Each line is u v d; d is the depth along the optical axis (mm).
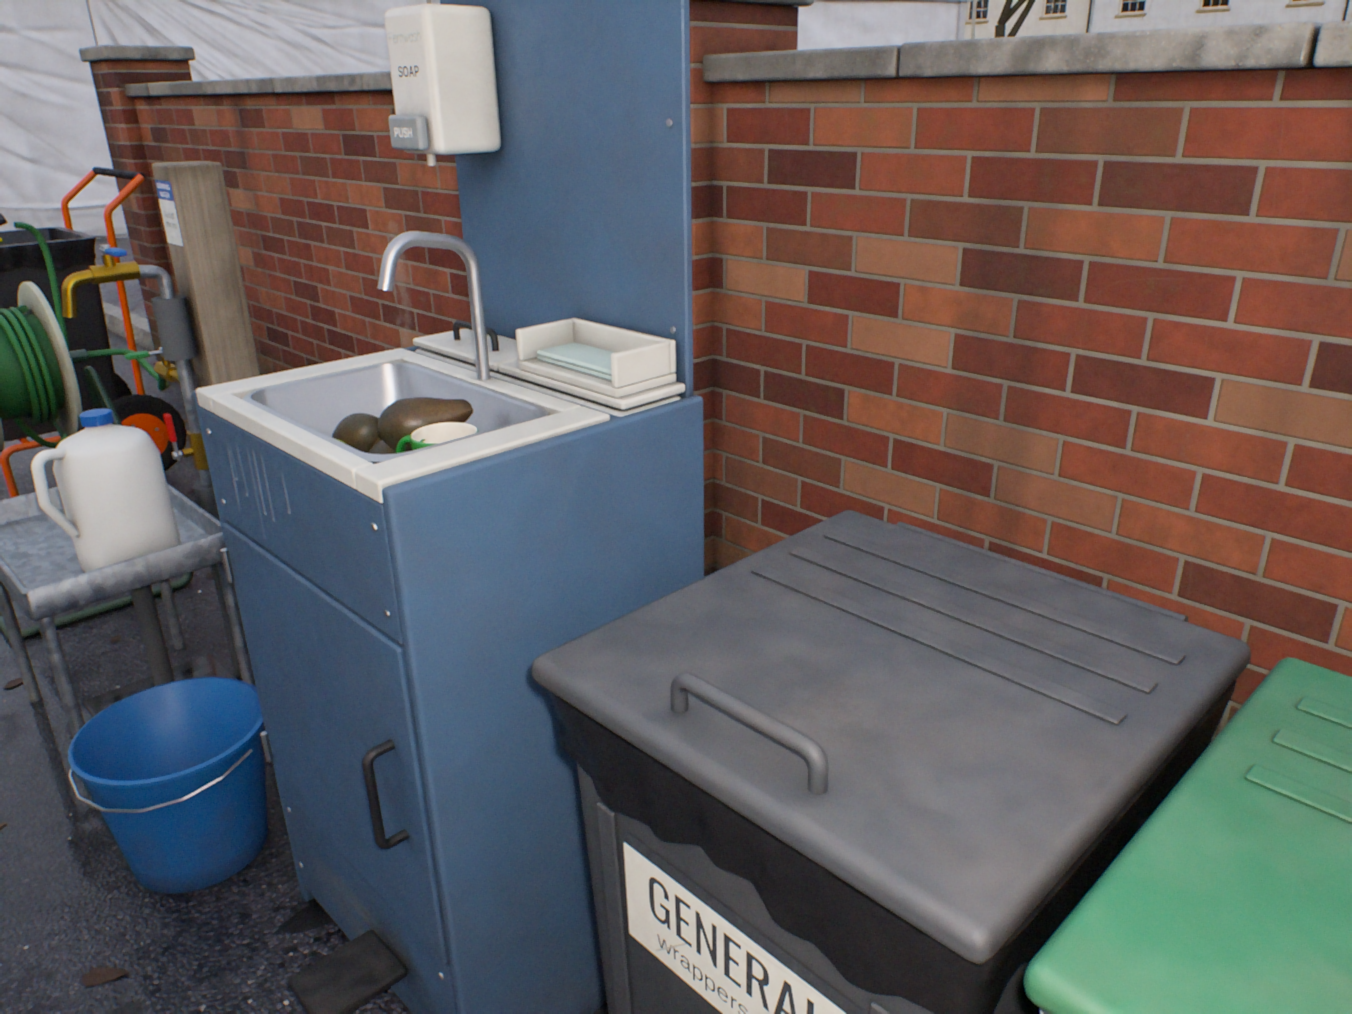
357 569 1051
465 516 1015
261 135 3533
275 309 3884
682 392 1223
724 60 1912
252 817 1681
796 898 699
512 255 1409
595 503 1141
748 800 690
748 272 2058
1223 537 1516
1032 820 658
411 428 1183
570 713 845
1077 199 1530
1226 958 552
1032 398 1679
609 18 1140
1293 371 1383
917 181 1718
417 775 1090
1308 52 1246
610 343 1283
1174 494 1551
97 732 1665
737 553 2332
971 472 1807
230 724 1792
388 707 1089
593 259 1283
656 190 1164
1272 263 1364
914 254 1763
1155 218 1456
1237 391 1443
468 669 1073
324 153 3234
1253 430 1442
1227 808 667
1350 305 1312
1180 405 1506
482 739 1115
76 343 3269
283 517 1170
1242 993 531
